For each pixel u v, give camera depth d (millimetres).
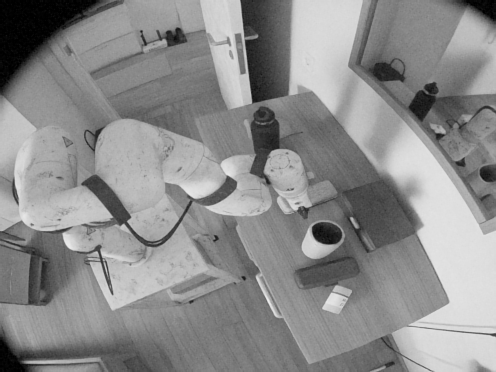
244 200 454
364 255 758
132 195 274
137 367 1272
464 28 256
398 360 1308
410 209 762
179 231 794
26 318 1315
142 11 1869
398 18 368
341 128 920
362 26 471
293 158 502
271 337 1383
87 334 1330
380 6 378
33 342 1242
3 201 1219
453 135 454
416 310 695
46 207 225
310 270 694
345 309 703
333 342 667
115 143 272
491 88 301
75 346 1284
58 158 254
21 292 1133
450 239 623
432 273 735
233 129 917
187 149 363
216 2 669
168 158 339
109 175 256
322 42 708
